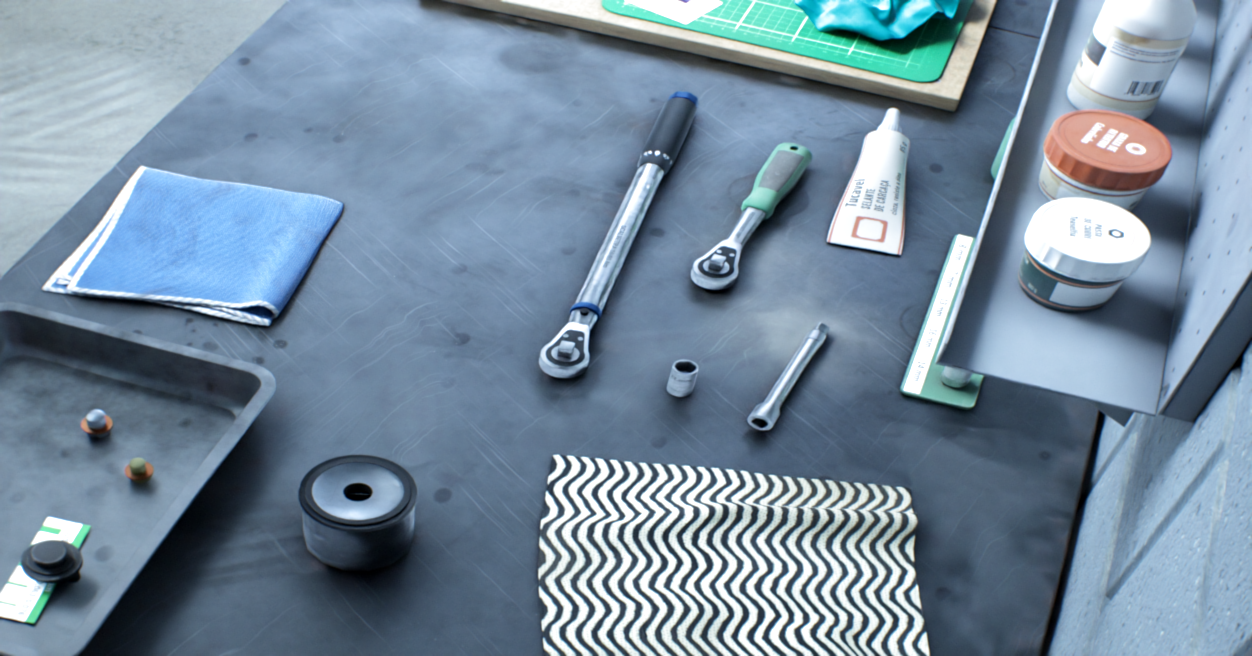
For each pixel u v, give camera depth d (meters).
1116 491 1.061
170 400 1.131
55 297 1.197
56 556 0.984
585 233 1.308
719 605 1.047
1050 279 0.947
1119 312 0.971
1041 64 1.165
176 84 2.768
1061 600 1.094
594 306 1.219
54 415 1.110
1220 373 0.871
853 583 1.072
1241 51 1.080
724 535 1.091
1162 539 0.869
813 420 1.181
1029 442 1.185
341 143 1.364
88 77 2.762
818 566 1.080
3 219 2.473
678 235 1.317
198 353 1.118
